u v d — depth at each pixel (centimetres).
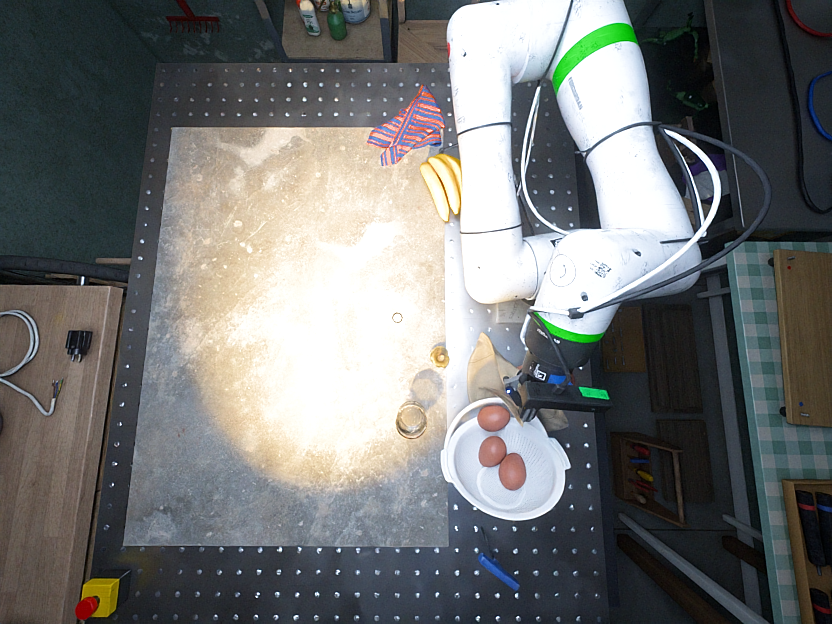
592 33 46.6
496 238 57.5
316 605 75.7
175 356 83.8
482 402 71.3
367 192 90.1
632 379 170.5
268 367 83.3
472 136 54.0
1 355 85.8
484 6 48.0
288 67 96.0
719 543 159.1
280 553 77.3
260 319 85.1
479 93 50.9
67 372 85.2
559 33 48.3
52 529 79.7
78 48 138.1
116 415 81.9
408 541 77.4
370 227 88.6
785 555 89.3
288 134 92.6
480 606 75.5
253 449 80.4
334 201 89.7
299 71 95.8
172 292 86.2
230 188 90.3
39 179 124.3
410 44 148.8
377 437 80.8
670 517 138.6
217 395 82.3
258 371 83.2
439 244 87.9
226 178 90.8
